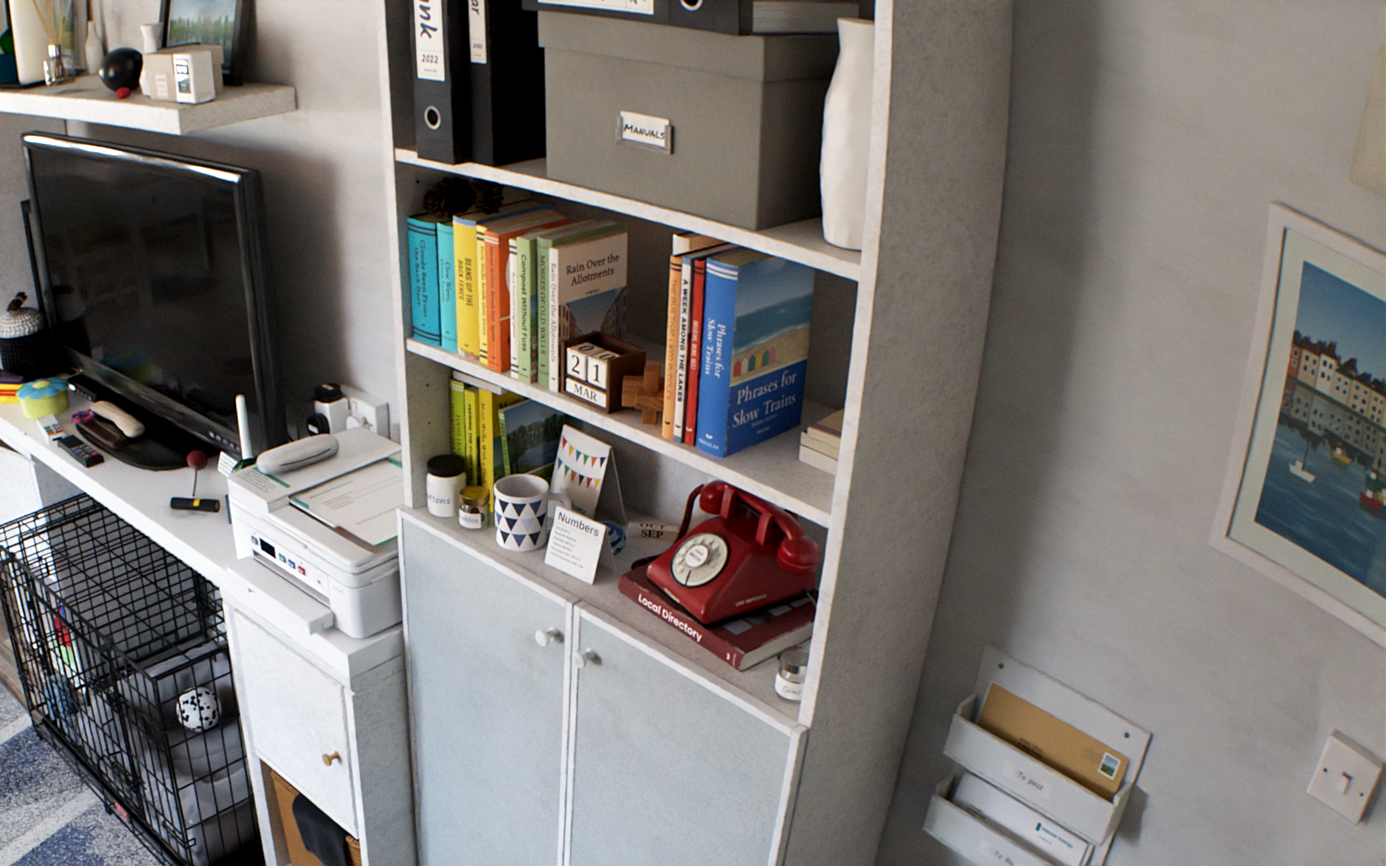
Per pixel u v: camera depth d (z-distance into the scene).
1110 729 1.438
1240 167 0.964
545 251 1.516
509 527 1.842
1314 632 1.142
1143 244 1.120
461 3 1.383
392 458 2.284
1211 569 1.234
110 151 2.408
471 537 1.908
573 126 1.366
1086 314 1.226
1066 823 1.500
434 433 1.934
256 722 2.522
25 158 2.750
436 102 1.475
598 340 1.599
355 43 1.973
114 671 2.535
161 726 2.451
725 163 1.227
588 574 1.787
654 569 1.692
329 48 2.031
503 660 1.939
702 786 1.690
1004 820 1.624
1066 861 1.559
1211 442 1.165
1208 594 1.251
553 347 1.584
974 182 1.183
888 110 1.030
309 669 2.226
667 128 1.257
